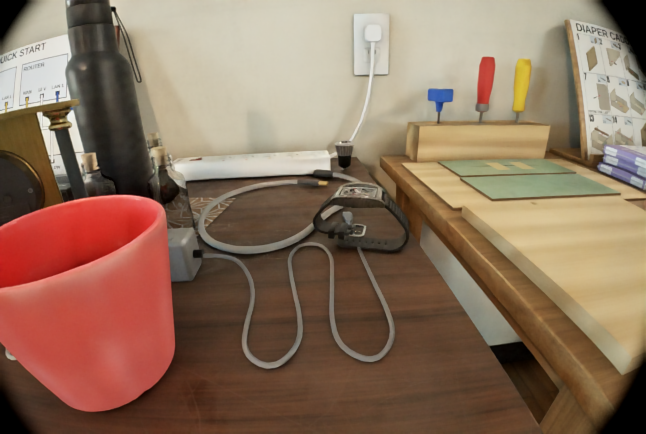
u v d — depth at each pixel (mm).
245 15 563
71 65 293
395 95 635
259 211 408
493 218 326
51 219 180
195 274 275
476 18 575
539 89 636
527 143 587
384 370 179
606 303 192
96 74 299
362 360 185
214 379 177
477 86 573
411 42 593
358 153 683
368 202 275
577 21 547
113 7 308
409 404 158
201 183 534
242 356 193
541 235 287
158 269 155
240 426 150
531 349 275
